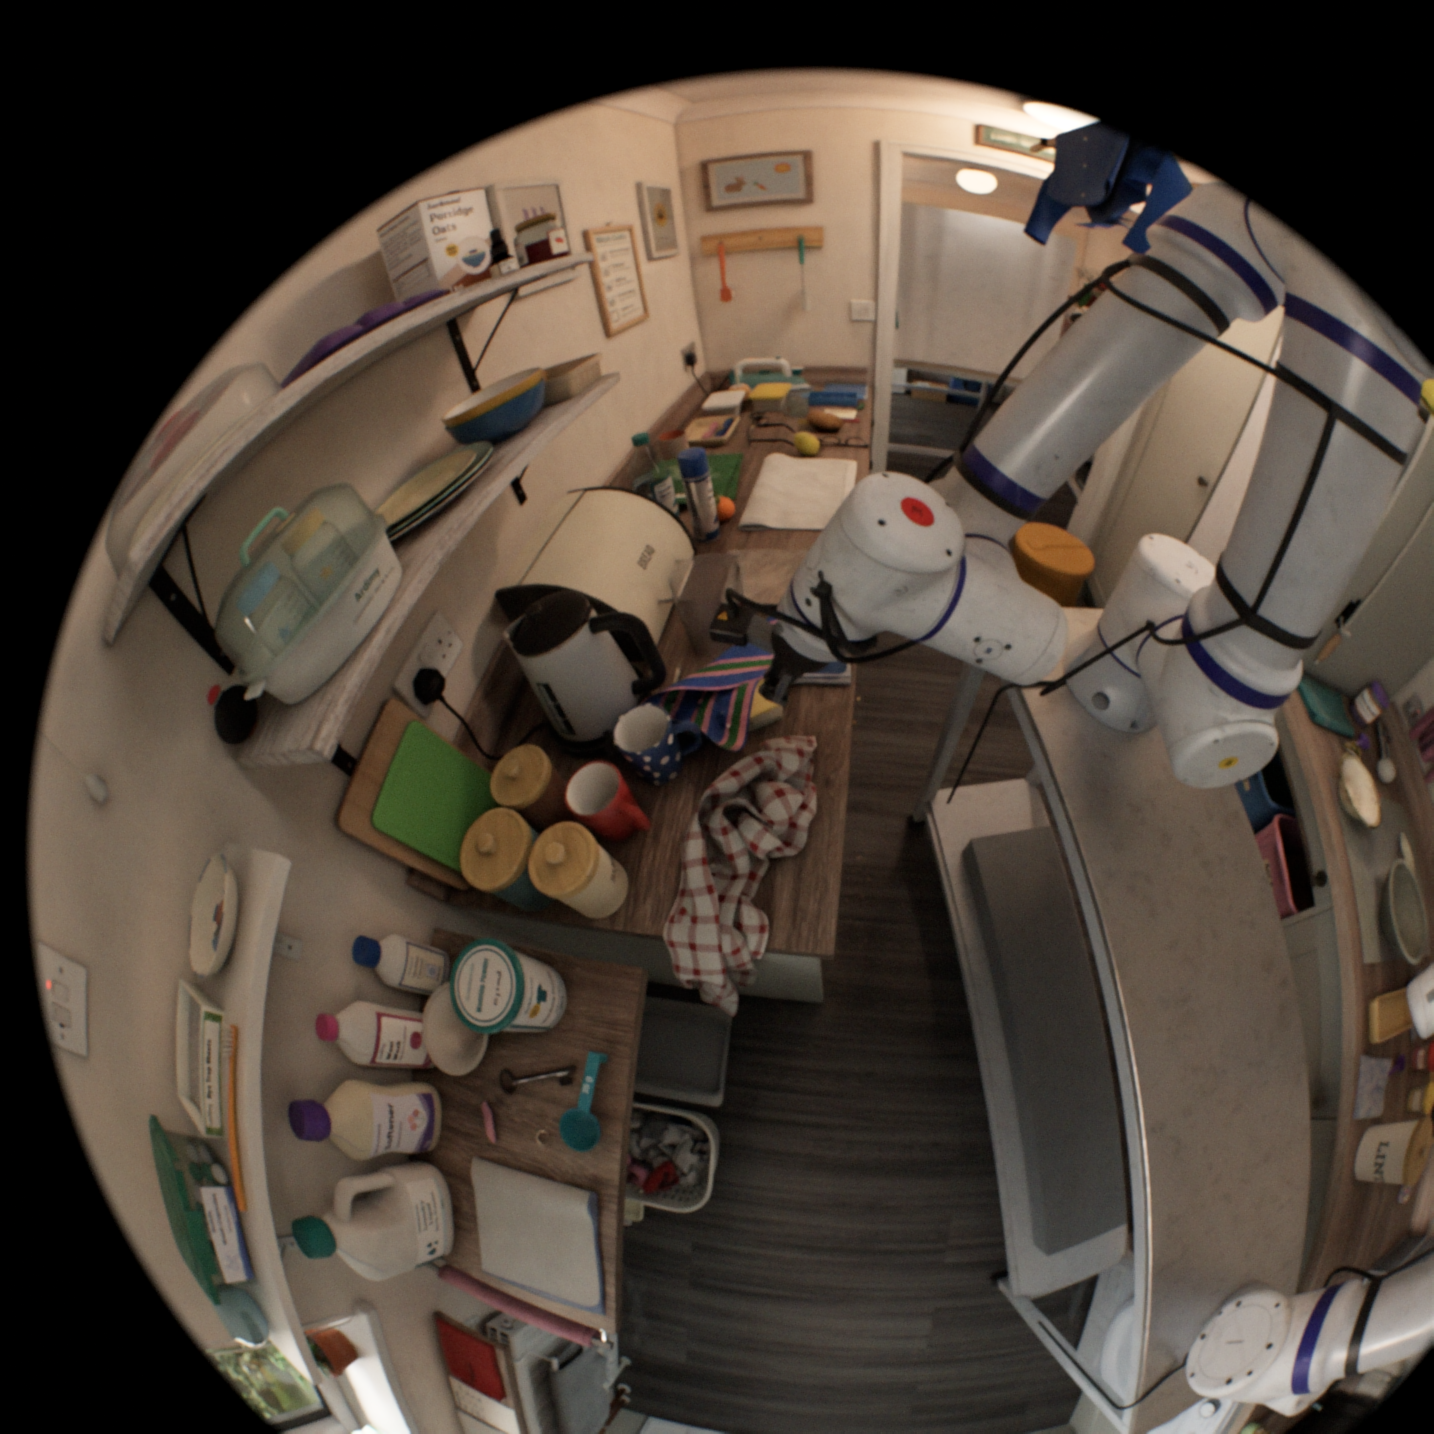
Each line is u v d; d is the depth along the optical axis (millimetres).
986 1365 1004
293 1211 249
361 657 278
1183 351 175
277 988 329
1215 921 598
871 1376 1017
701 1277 1173
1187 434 915
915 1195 1267
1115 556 1629
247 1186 143
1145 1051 543
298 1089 332
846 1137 1340
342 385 184
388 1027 471
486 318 328
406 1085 500
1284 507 204
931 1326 1089
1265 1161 457
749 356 1196
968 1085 1381
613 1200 516
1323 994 655
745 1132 1350
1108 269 129
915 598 371
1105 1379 711
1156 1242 441
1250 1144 473
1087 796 670
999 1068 1196
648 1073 1386
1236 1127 487
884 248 709
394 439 328
